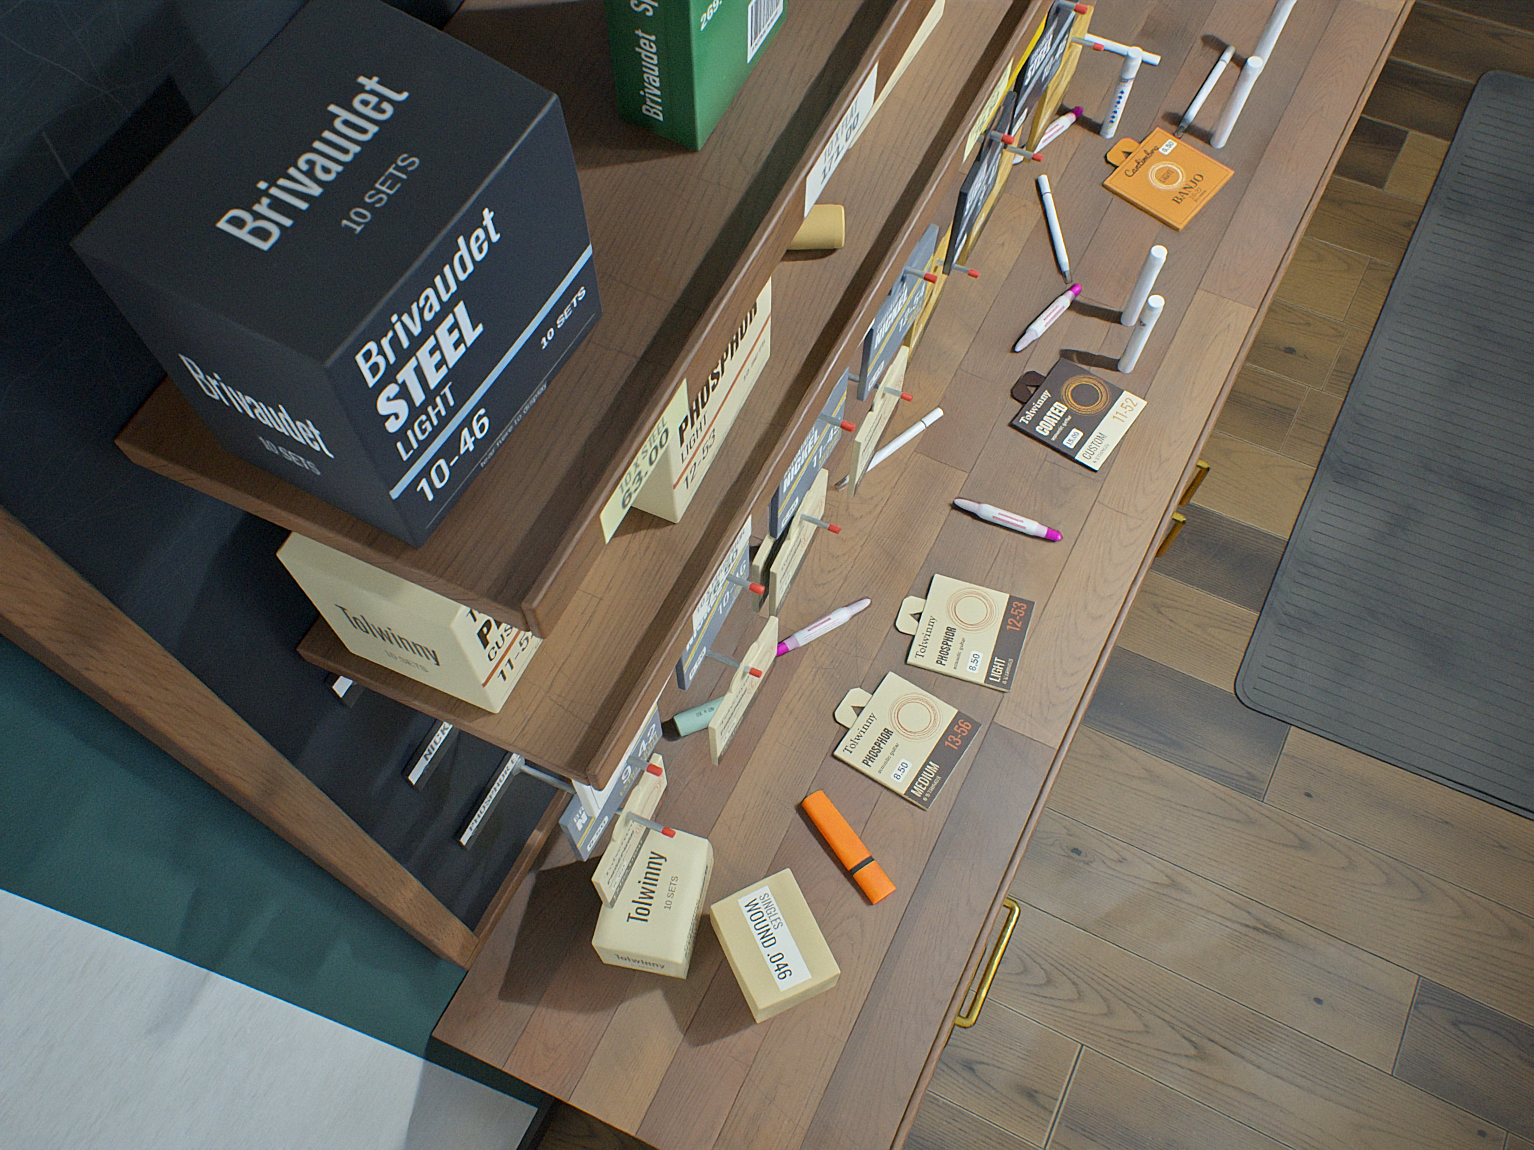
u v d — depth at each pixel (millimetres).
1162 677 2417
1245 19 1811
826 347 746
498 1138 1850
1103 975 2215
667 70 511
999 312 1632
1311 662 2429
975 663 1448
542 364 485
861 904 1353
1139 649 2436
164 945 740
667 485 664
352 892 953
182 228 387
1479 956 2249
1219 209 1696
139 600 543
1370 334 2706
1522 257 2773
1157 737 2373
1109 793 2332
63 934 648
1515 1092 2173
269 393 406
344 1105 1157
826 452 1102
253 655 639
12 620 473
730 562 697
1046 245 1671
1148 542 1518
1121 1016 2192
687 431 644
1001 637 1461
